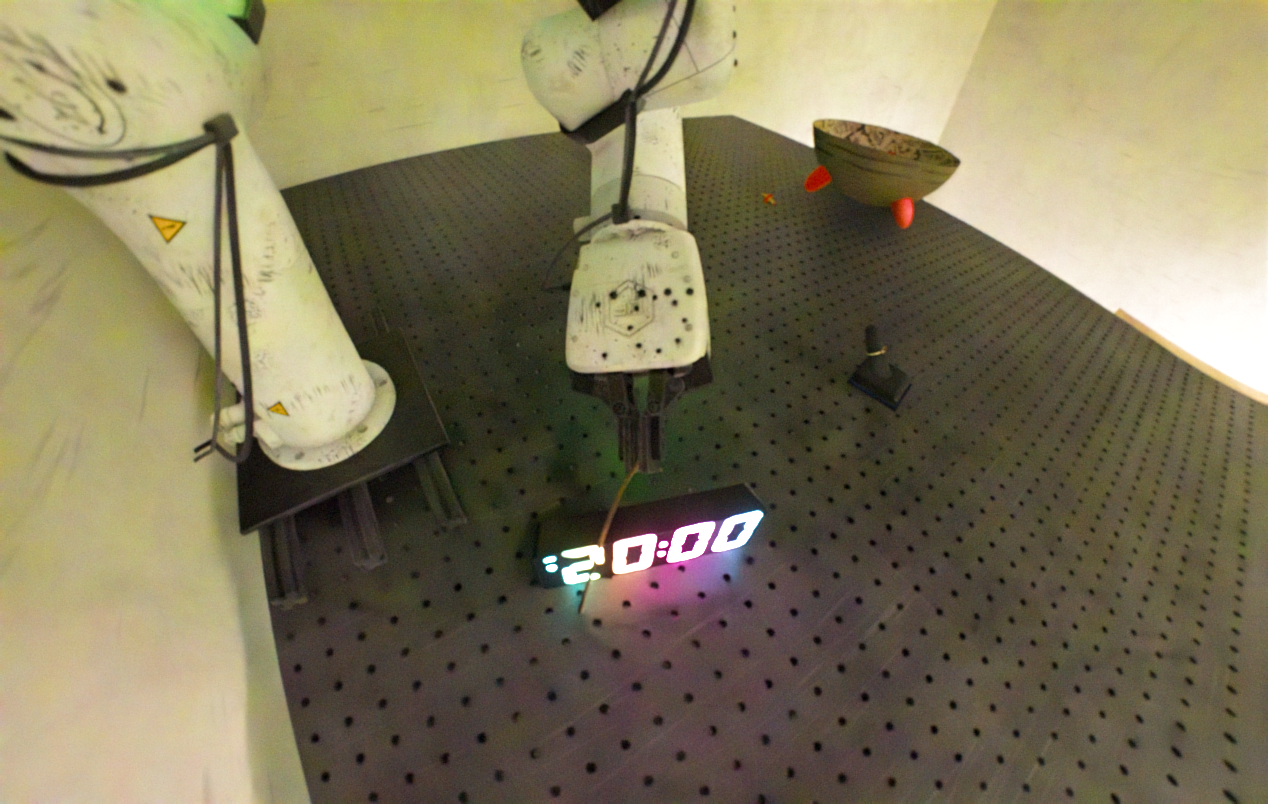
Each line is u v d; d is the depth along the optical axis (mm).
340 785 211
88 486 190
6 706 129
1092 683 269
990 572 333
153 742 164
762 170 922
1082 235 1886
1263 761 239
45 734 134
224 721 212
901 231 776
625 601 309
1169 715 253
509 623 290
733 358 488
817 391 463
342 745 226
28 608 144
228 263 210
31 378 180
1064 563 339
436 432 360
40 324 195
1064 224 1941
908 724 257
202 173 174
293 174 861
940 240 772
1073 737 244
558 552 264
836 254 680
